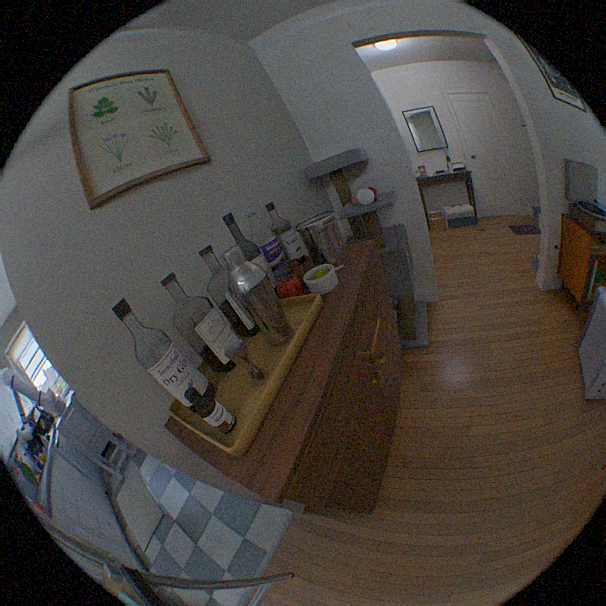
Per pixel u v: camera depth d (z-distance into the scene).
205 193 0.574
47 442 0.675
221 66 0.509
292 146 1.053
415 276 1.585
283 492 0.222
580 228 0.483
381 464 0.664
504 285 1.373
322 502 0.301
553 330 0.831
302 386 0.357
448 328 1.373
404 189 1.200
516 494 0.392
